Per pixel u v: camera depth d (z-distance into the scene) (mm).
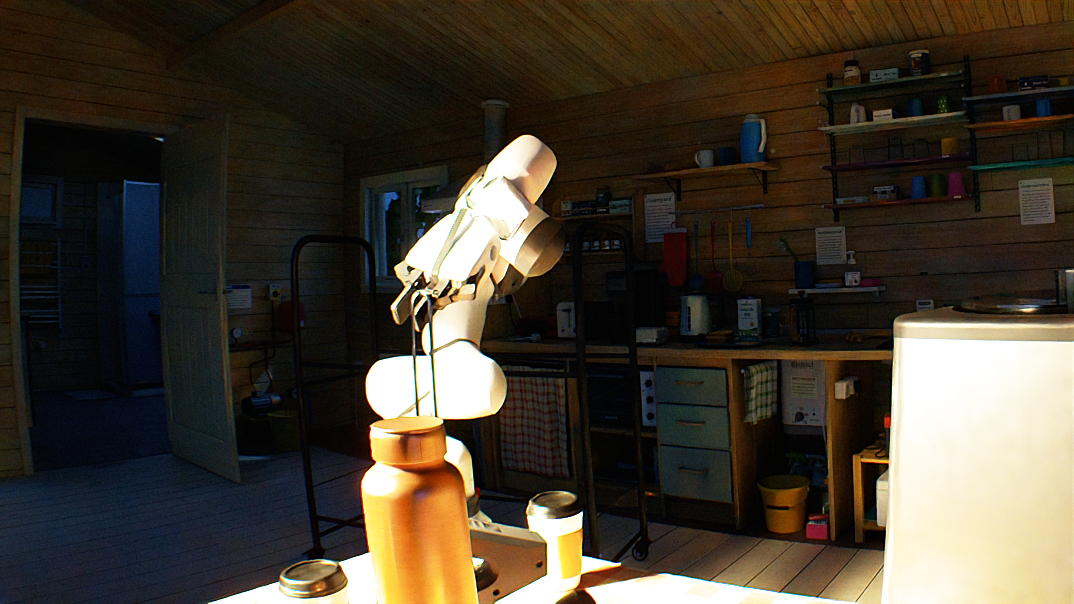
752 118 3545
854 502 2786
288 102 4436
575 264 2259
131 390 5145
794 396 3264
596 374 3339
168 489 2970
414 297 802
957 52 3286
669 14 3311
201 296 3400
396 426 449
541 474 3442
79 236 5427
